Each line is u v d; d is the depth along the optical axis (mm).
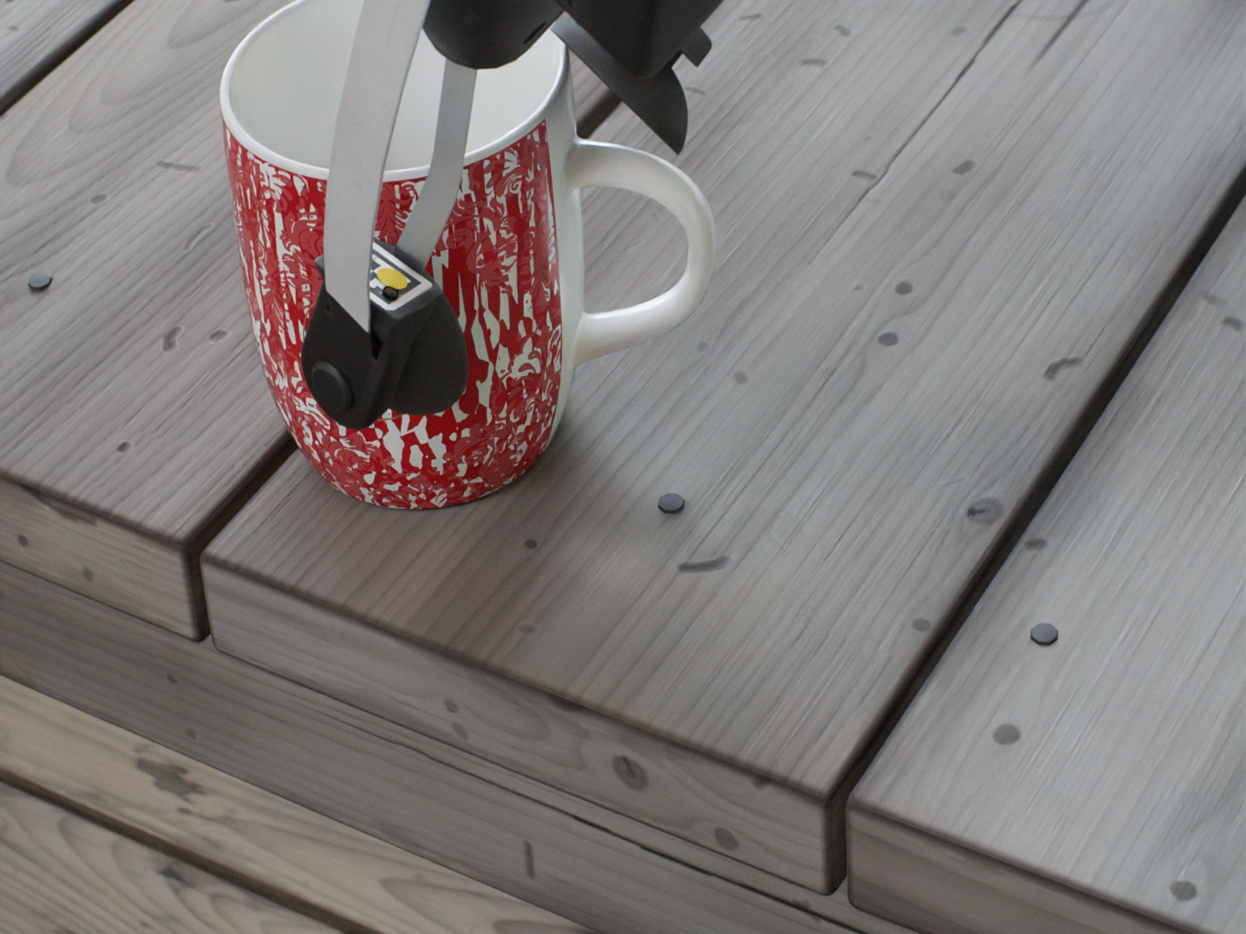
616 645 748
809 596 756
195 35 960
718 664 741
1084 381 810
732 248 862
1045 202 870
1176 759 706
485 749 760
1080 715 718
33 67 954
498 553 775
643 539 775
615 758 736
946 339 827
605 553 772
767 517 779
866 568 762
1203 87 908
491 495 791
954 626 750
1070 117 900
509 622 756
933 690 727
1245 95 903
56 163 913
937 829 695
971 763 709
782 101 914
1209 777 701
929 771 708
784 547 770
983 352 822
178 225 886
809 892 808
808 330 833
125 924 1784
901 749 714
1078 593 749
